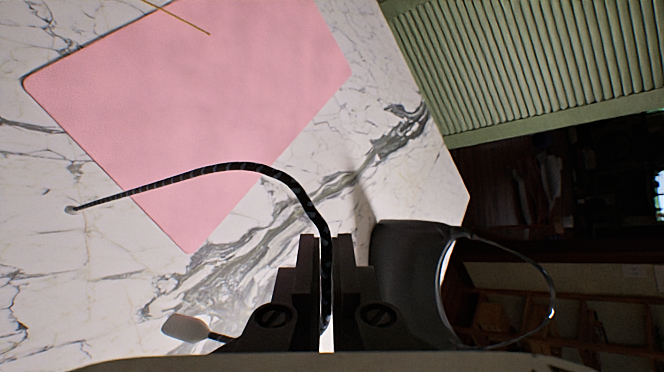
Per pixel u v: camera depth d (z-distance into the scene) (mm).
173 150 560
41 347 421
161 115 553
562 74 1262
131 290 498
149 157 533
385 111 1011
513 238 3153
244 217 642
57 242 444
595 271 2517
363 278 122
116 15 525
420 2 1324
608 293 2585
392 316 98
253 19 705
